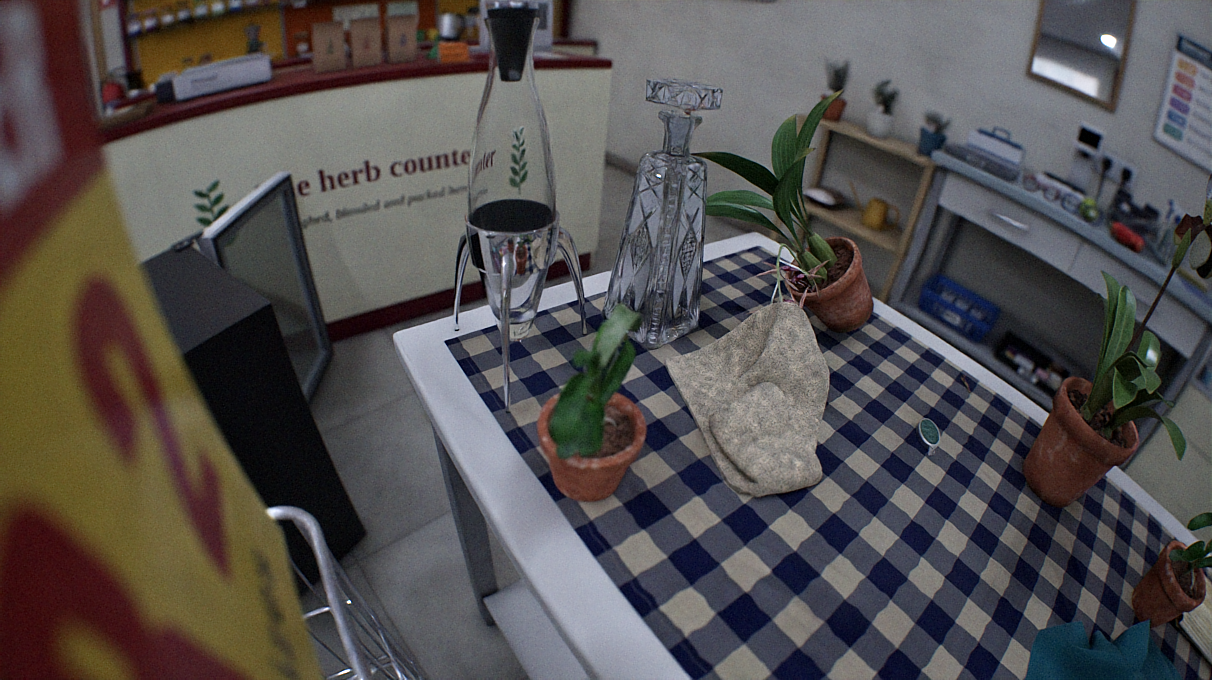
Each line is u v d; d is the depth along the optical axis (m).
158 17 1.884
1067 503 0.309
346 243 1.492
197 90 1.113
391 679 0.281
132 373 0.084
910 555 0.301
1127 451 0.246
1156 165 0.863
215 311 0.633
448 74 1.389
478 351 0.484
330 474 0.883
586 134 1.798
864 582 0.286
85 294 0.067
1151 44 0.722
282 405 0.735
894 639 0.246
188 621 0.066
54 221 0.057
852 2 1.704
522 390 0.442
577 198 1.936
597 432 0.281
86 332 0.065
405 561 1.014
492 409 0.420
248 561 0.120
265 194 1.072
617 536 0.323
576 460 0.305
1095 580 0.242
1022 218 1.073
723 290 0.613
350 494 1.148
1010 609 0.245
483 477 0.360
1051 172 1.248
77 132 0.067
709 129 2.688
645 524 0.332
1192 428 0.724
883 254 2.009
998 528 0.310
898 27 1.580
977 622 0.243
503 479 0.360
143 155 0.973
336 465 1.219
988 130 1.421
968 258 1.654
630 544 0.318
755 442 0.372
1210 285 0.749
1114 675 0.148
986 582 0.270
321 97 1.212
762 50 2.202
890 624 0.256
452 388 0.439
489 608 0.793
